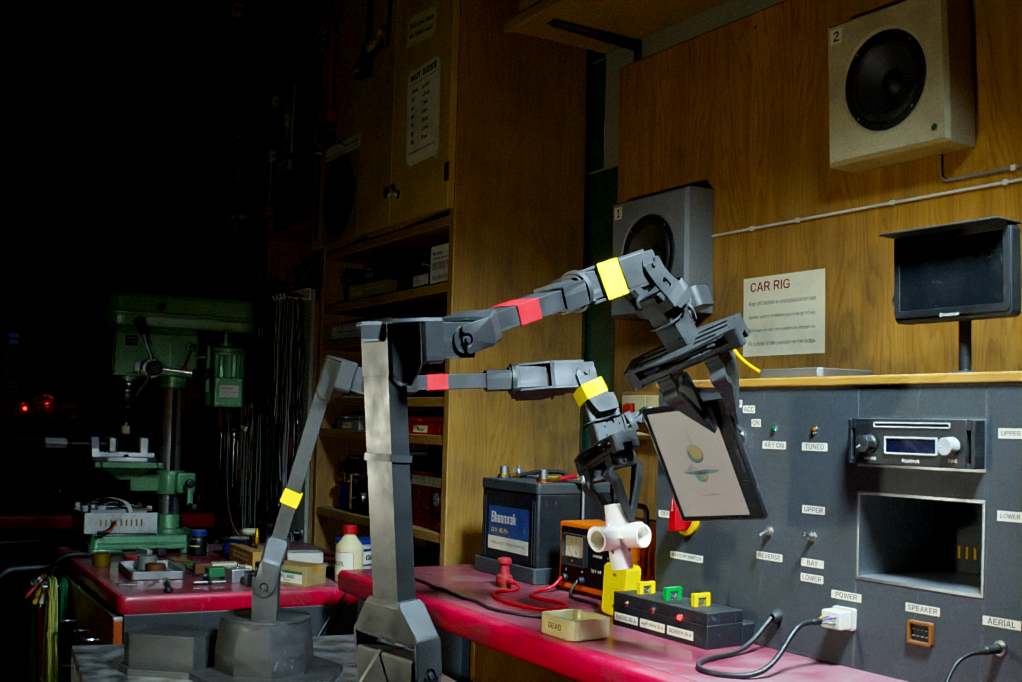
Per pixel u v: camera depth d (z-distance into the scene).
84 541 2.626
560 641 1.513
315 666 1.508
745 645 1.441
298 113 3.404
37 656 2.632
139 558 2.350
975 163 1.682
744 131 2.145
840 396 1.410
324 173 3.077
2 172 4.319
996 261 1.285
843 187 1.918
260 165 3.705
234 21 3.544
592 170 2.620
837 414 1.413
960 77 1.672
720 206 2.195
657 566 1.707
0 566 2.822
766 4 2.135
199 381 2.830
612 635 1.564
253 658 1.426
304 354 3.122
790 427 1.483
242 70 4.076
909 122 1.712
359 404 2.831
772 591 1.492
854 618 1.361
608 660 1.400
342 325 3.010
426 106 2.543
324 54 3.140
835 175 1.935
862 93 1.809
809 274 1.977
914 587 1.288
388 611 0.999
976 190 1.679
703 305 1.323
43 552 4.063
